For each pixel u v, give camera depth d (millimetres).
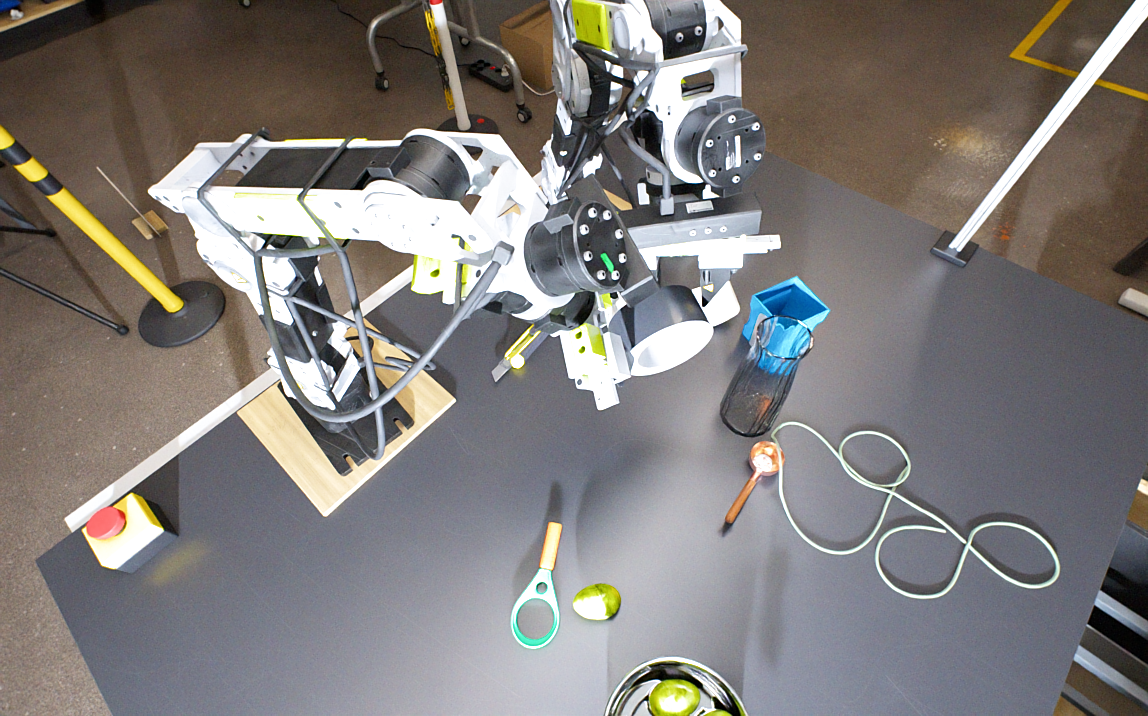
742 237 550
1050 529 710
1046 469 754
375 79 2696
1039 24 2815
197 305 1967
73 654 1381
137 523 712
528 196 393
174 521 767
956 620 657
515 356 870
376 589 705
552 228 364
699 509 744
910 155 2296
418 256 423
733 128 426
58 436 1729
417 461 801
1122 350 852
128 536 703
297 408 837
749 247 555
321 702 639
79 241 2224
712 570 700
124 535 704
